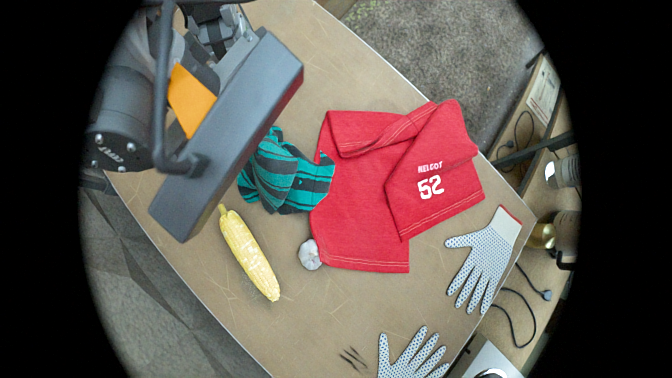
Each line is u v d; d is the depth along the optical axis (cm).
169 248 45.5
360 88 48.2
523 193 67.3
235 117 12.7
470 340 63.1
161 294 50.3
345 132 46.4
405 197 45.3
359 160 46.5
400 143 46.6
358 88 48.2
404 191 45.0
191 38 18.1
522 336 63.0
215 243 45.6
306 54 48.8
